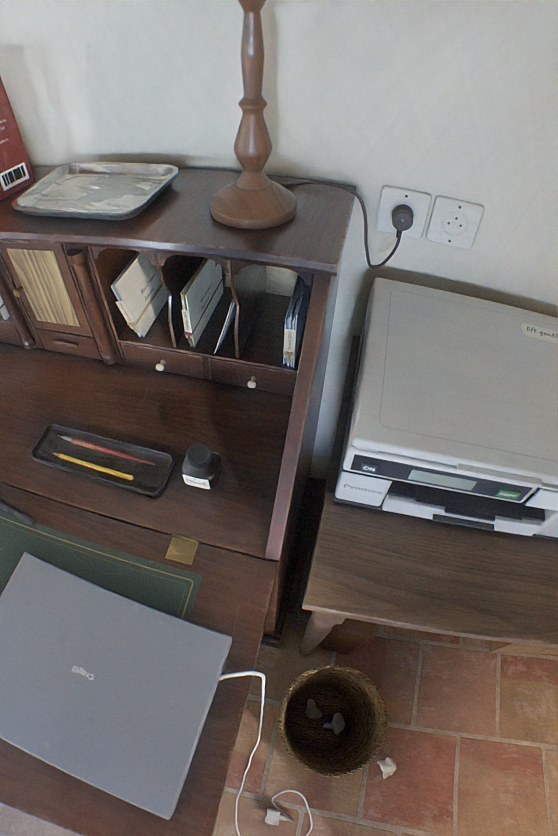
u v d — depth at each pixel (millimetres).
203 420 750
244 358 747
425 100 542
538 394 597
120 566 589
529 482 513
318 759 905
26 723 434
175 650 504
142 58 565
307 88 566
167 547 611
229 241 541
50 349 838
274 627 1019
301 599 1291
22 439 712
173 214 586
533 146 549
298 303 674
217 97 600
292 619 1253
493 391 597
